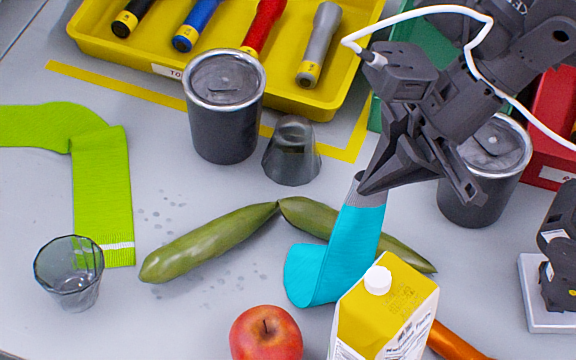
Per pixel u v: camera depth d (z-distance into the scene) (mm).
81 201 1008
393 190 1040
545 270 933
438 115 778
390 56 735
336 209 1020
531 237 1010
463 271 979
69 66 1130
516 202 1038
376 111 1061
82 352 903
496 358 920
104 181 1025
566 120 1110
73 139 1023
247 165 1051
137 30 1168
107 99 1101
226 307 940
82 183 1022
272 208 995
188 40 1130
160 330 921
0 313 924
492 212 985
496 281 974
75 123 1074
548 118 1111
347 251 888
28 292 940
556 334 939
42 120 1074
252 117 993
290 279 958
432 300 741
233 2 1207
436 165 789
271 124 1090
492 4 721
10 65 1127
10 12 1182
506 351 925
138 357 902
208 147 1022
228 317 933
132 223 994
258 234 995
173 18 1184
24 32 1162
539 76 1037
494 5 721
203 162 1051
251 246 986
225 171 1045
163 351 907
